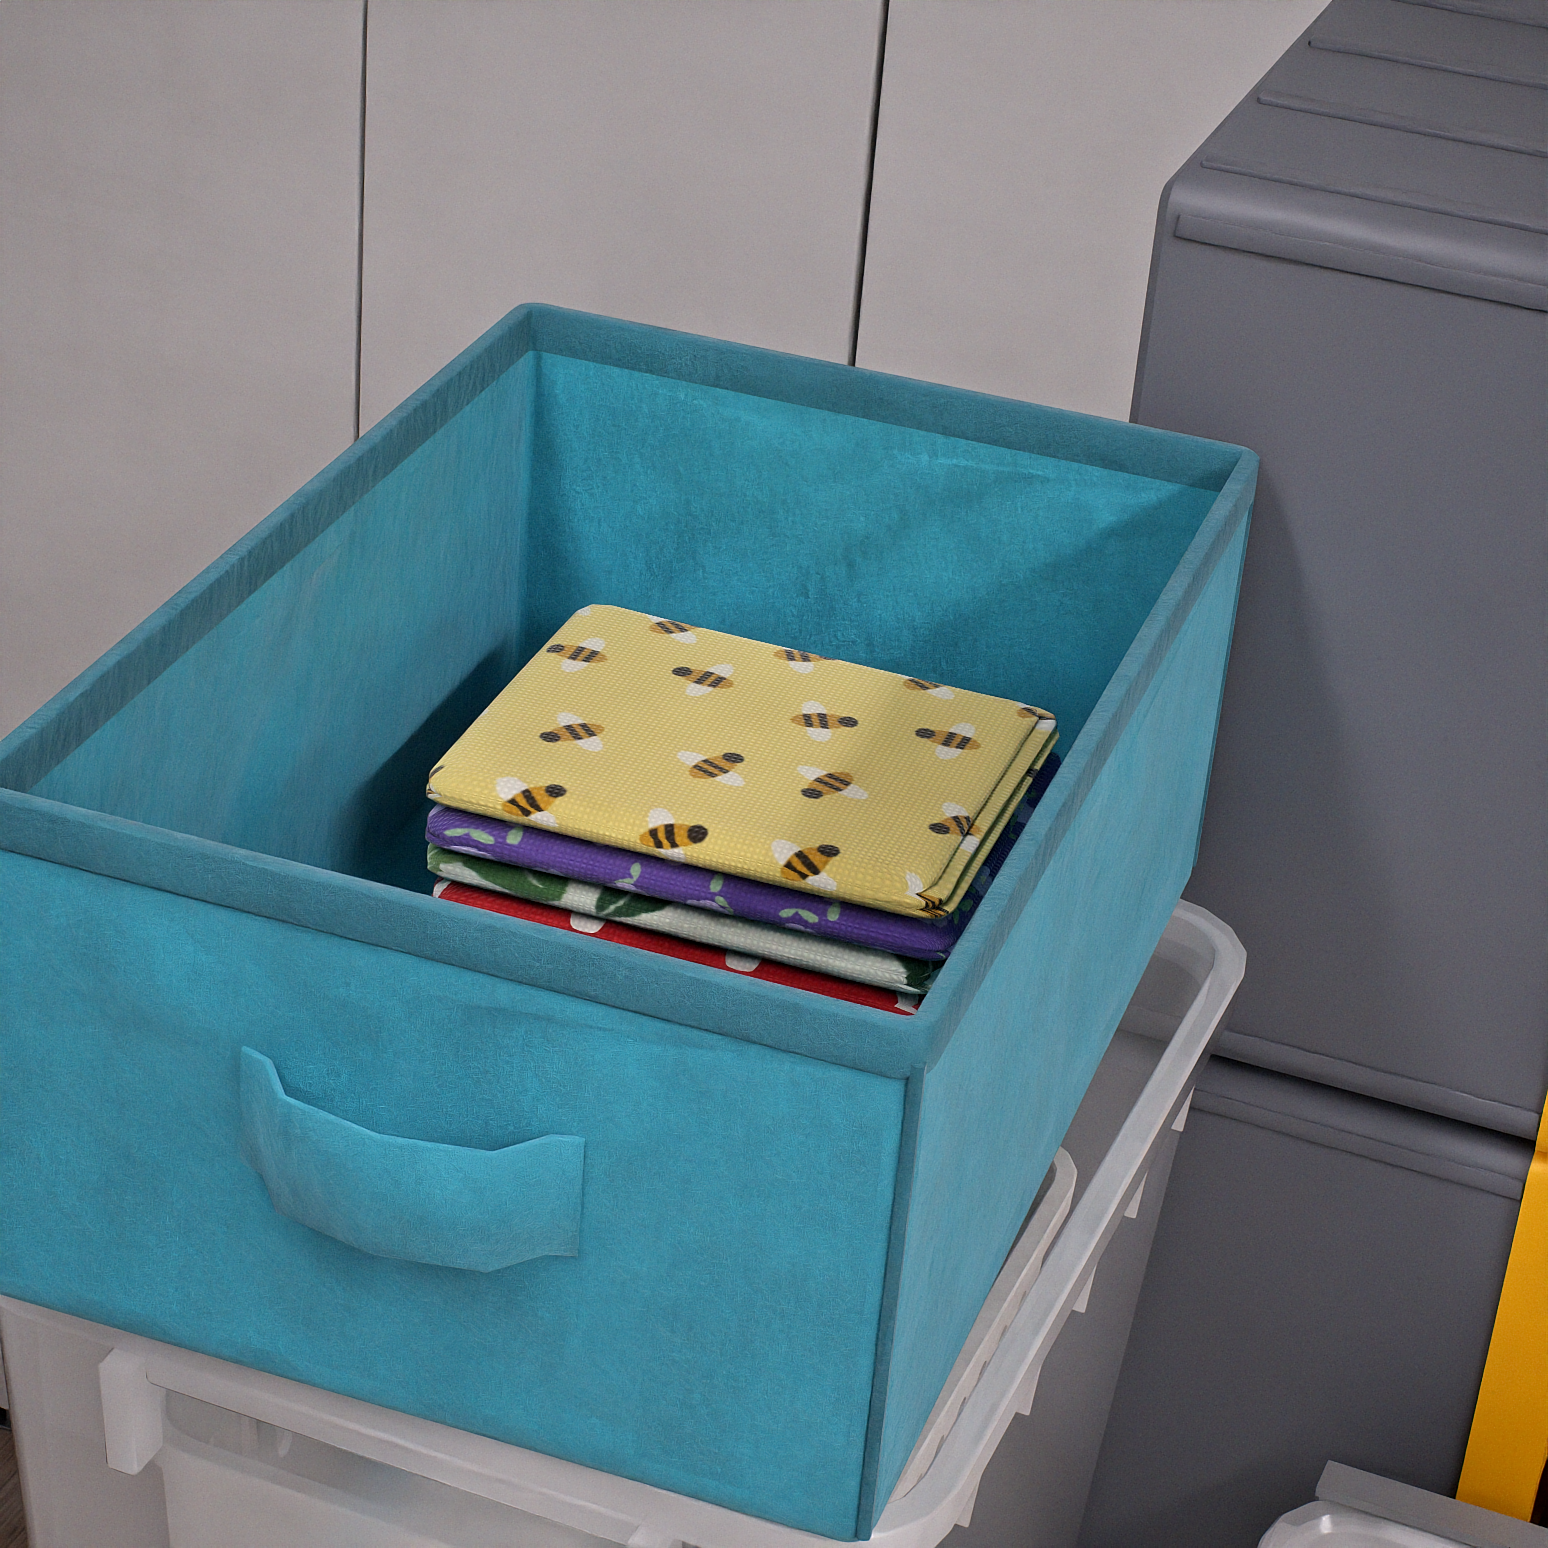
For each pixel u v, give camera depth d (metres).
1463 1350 0.974
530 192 1.898
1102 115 1.753
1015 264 1.807
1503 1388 0.972
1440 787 0.898
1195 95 1.730
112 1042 0.693
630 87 1.847
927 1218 0.666
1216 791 0.923
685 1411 0.685
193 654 0.760
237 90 1.940
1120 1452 1.037
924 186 1.807
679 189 1.862
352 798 0.871
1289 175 0.860
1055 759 0.888
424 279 1.947
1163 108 1.739
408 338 1.968
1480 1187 0.948
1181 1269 0.999
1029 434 0.883
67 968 0.687
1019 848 0.686
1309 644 0.894
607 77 1.850
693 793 0.831
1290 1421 1.008
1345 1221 0.971
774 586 0.928
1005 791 0.850
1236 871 0.931
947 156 1.795
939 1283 0.692
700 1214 0.661
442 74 1.887
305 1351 0.712
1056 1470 0.896
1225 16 1.707
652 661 0.889
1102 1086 0.940
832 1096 0.639
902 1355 0.675
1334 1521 0.965
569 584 0.949
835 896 0.807
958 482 0.897
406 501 0.862
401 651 0.879
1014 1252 0.884
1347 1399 0.997
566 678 0.877
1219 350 0.868
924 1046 0.630
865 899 0.804
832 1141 0.644
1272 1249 0.984
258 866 0.659
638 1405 0.688
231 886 0.663
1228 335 0.865
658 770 0.839
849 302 1.853
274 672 0.806
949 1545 0.760
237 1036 0.679
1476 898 0.909
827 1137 0.644
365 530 0.841
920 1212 0.659
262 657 0.796
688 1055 0.646
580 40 1.846
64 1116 0.706
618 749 0.846
